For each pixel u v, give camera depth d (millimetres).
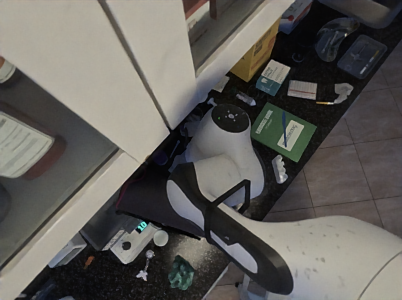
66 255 771
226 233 299
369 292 202
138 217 637
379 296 197
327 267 229
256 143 914
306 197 1673
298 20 1044
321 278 230
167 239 812
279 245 256
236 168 405
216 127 400
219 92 998
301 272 240
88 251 843
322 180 1700
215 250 808
